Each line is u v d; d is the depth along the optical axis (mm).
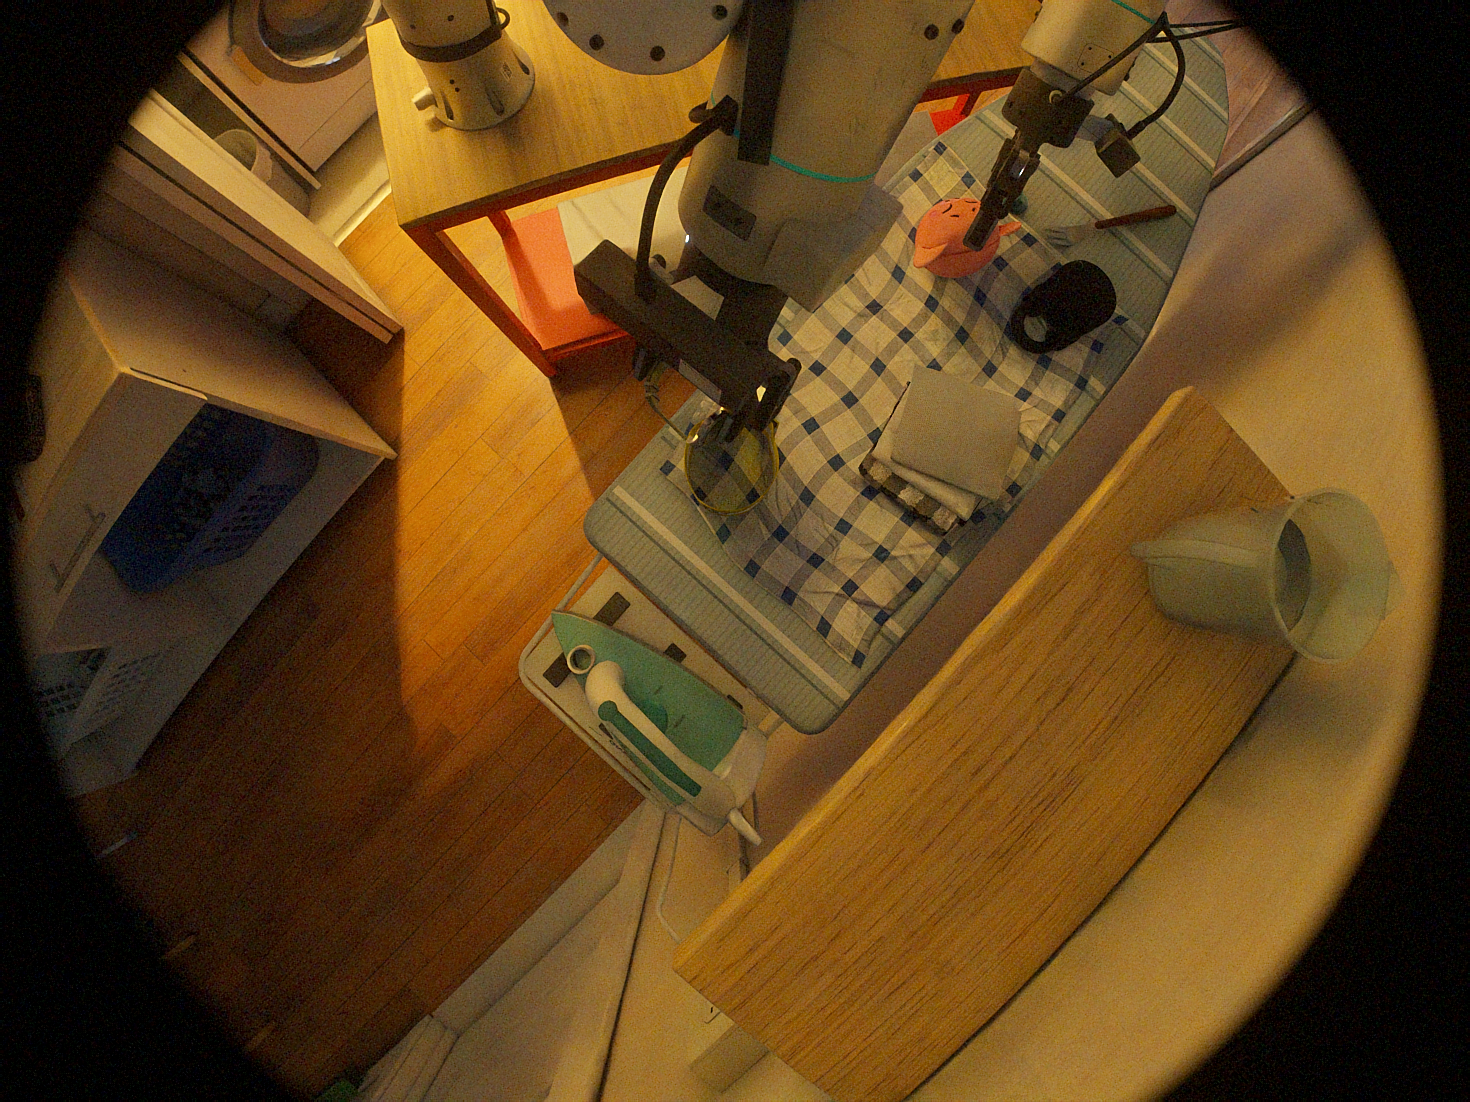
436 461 1575
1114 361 695
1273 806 261
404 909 1507
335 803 1523
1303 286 618
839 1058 299
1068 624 312
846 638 673
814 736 913
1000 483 662
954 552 682
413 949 1501
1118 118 714
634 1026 624
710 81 831
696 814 565
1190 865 278
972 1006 300
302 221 1426
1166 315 1013
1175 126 714
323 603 1553
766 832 777
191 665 1482
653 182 286
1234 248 939
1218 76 720
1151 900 282
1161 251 703
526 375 1588
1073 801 307
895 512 683
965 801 307
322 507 1507
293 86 1353
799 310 697
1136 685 310
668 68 270
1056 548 318
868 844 306
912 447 662
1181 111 716
